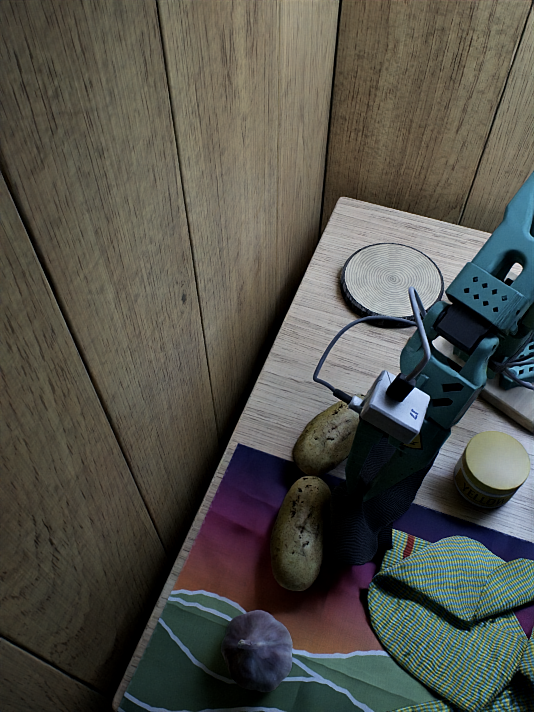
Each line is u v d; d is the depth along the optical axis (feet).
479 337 1.500
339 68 2.352
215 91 1.375
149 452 1.652
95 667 1.743
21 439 1.036
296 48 1.844
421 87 2.297
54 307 1.015
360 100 2.425
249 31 1.460
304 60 1.959
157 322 1.446
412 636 1.683
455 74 2.215
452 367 1.590
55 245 0.967
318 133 2.431
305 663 1.671
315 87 2.184
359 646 1.694
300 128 2.153
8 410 0.975
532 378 2.071
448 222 2.735
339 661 1.672
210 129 1.411
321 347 2.248
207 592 1.773
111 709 2.023
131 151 1.104
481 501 1.874
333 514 1.740
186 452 1.982
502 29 2.044
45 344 1.021
